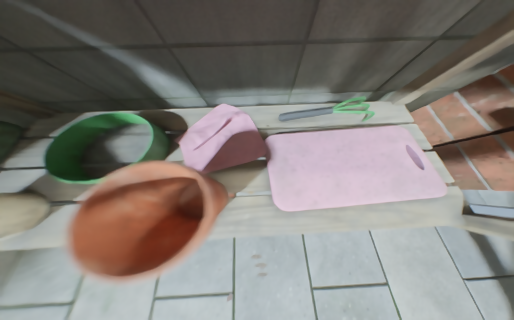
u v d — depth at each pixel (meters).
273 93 0.519
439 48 0.368
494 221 0.224
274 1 0.258
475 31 0.328
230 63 0.383
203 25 0.291
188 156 0.311
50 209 0.267
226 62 0.379
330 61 0.392
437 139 0.409
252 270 0.457
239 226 0.254
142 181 0.184
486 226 0.232
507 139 0.294
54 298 0.430
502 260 0.467
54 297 0.431
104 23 0.279
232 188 0.283
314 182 0.261
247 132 0.337
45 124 0.351
